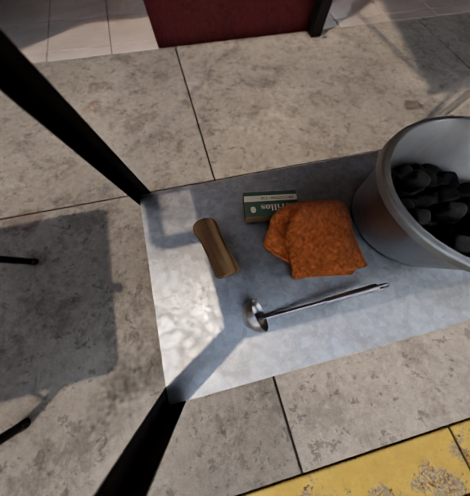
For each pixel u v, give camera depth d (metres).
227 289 0.310
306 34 0.921
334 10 0.996
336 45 0.895
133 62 0.832
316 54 0.870
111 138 0.690
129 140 0.688
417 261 0.283
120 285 0.520
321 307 0.303
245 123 0.724
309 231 0.307
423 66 0.853
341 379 0.456
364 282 0.317
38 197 0.606
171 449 0.410
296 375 0.458
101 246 0.556
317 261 0.305
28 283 0.518
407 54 0.881
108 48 0.862
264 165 0.660
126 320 0.492
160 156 0.666
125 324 0.489
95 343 0.473
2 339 0.473
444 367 0.468
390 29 0.946
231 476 0.397
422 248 0.244
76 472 0.395
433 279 0.320
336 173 0.389
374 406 0.440
